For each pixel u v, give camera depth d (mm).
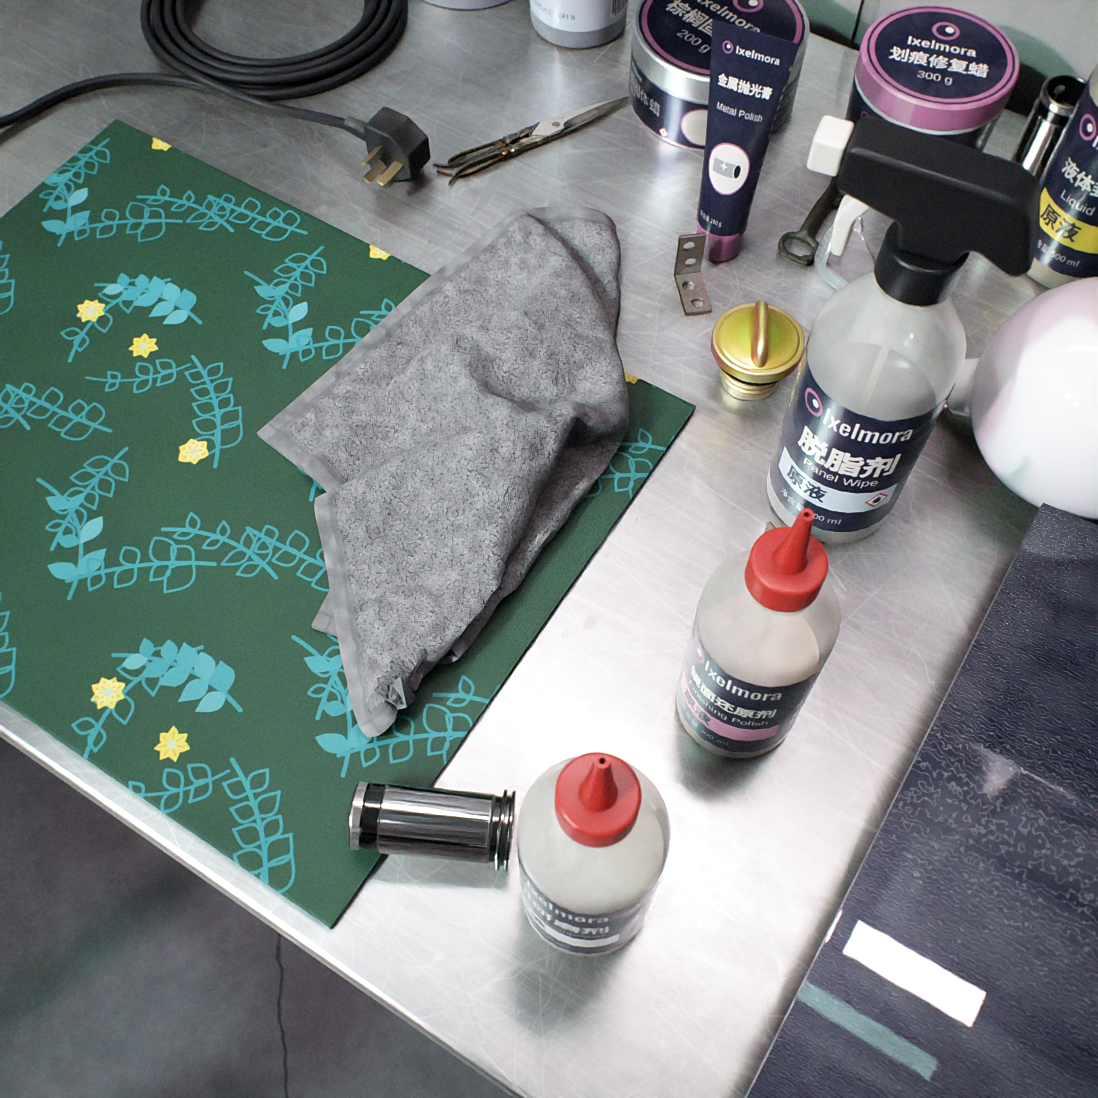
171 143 782
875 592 618
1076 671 547
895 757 574
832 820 559
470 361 646
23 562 622
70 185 757
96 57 824
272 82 795
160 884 1431
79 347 692
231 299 710
